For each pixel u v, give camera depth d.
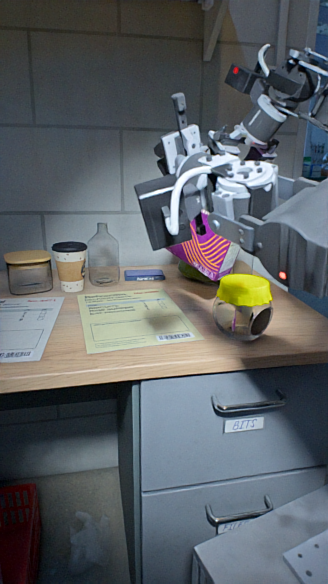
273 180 0.358
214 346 0.673
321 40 8.777
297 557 0.582
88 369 0.594
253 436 0.712
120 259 1.164
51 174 1.055
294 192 0.381
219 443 0.701
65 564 1.047
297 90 0.574
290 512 0.670
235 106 1.098
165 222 0.383
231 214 0.365
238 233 0.351
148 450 0.675
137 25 0.989
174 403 0.657
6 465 1.298
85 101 1.018
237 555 0.594
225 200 0.353
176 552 0.762
